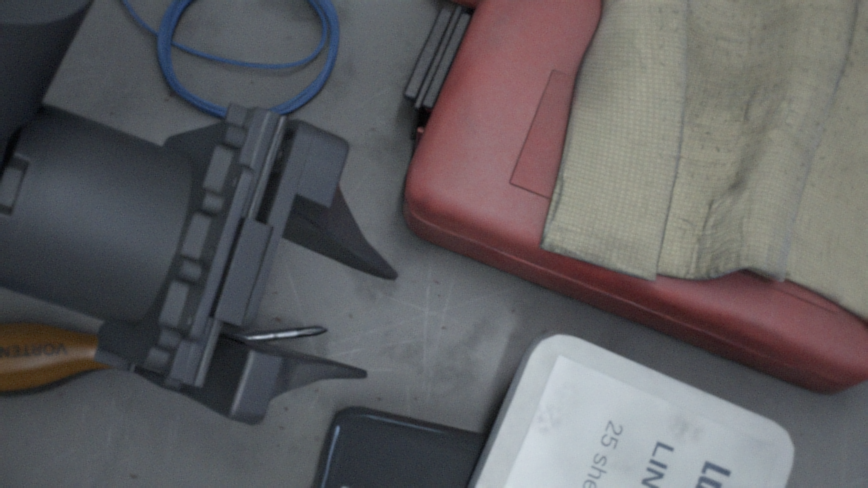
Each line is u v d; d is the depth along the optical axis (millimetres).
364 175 569
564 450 454
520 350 548
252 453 528
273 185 332
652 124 494
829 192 510
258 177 324
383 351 545
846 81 529
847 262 500
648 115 494
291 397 536
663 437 457
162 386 358
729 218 490
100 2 589
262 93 578
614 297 522
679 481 453
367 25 592
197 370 318
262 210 333
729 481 454
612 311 543
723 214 495
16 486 516
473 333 550
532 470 451
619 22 505
